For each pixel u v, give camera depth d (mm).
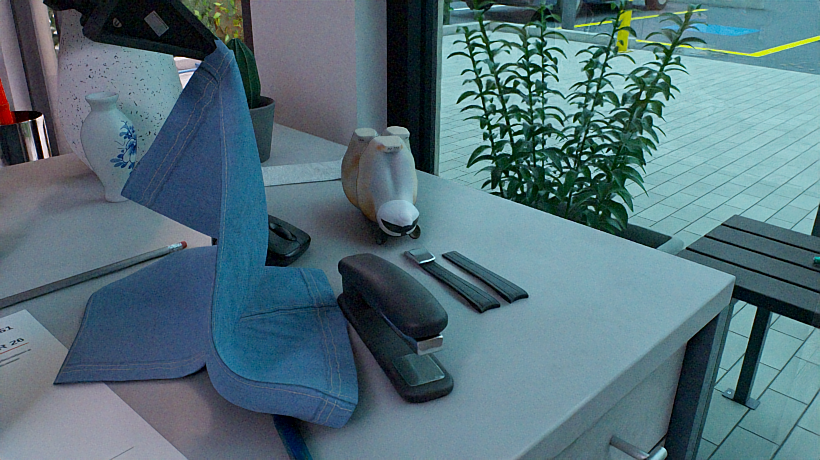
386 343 475
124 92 757
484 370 459
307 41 1114
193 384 441
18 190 779
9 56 2589
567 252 633
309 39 1109
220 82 398
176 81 815
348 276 500
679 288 568
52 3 348
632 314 528
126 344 480
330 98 1113
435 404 425
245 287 429
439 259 617
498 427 405
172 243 645
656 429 624
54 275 582
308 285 550
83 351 470
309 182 809
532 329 507
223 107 393
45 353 470
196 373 453
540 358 472
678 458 661
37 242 645
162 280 524
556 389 439
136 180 431
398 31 1044
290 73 1176
